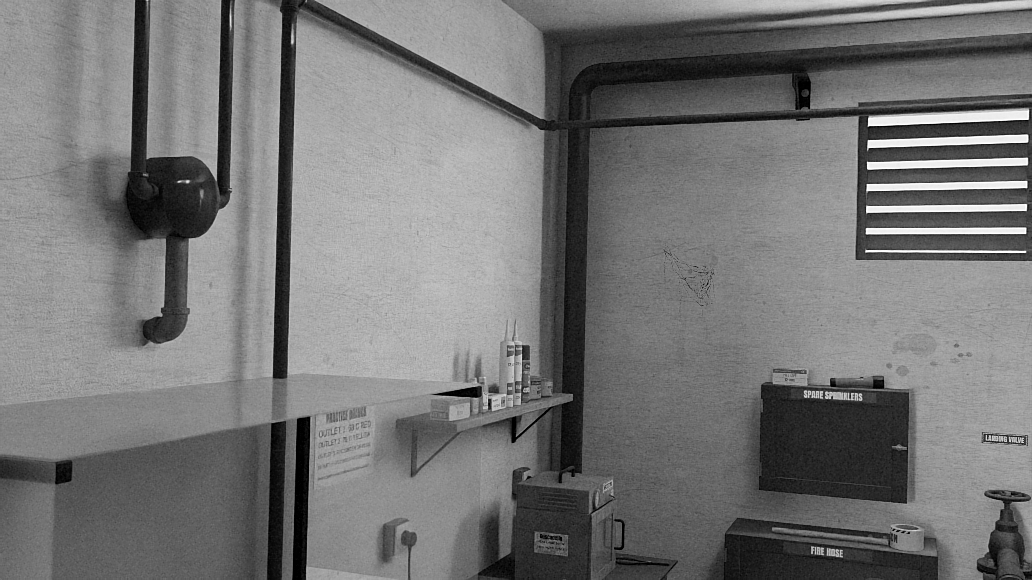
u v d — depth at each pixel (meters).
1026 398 3.513
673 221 3.992
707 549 3.917
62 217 1.733
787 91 3.837
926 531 3.625
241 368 2.206
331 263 2.543
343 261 2.597
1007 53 3.409
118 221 1.856
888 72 3.703
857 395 3.592
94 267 1.803
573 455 3.953
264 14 2.262
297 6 2.247
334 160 2.547
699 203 3.955
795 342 3.808
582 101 3.969
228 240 2.156
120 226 1.861
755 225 3.872
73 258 1.758
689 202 3.970
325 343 2.523
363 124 2.679
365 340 2.710
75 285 1.763
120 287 1.863
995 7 3.511
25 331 1.665
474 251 3.381
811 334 3.786
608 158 4.098
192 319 2.052
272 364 2.314
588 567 3.254
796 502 3.795
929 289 3.636
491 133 3.500
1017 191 3.658
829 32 3.784
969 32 3.604
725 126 3.923
